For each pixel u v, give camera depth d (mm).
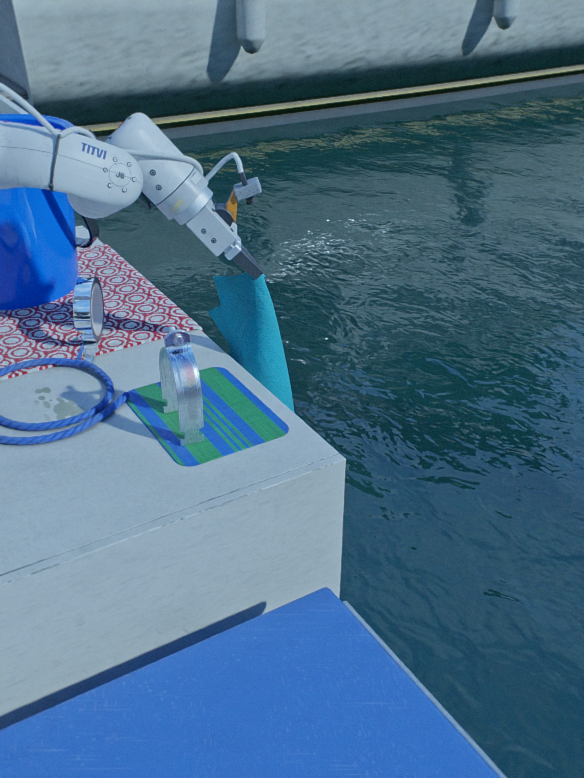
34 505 993
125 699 902
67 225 1436
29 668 953
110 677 1028
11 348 1315
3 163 1018
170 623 1041
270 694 908
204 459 1070
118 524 964
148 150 1111
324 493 1082
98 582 950
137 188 1063
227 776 825
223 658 950
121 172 1045
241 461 1069
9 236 1361
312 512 1087
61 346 1321
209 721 879
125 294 1486
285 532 1077
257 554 1067
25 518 973
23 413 1163
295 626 991
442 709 902
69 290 1488
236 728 872
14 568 903
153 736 863
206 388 1218
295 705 896
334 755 845
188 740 860
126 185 1050
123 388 1221
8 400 1192
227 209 1176
